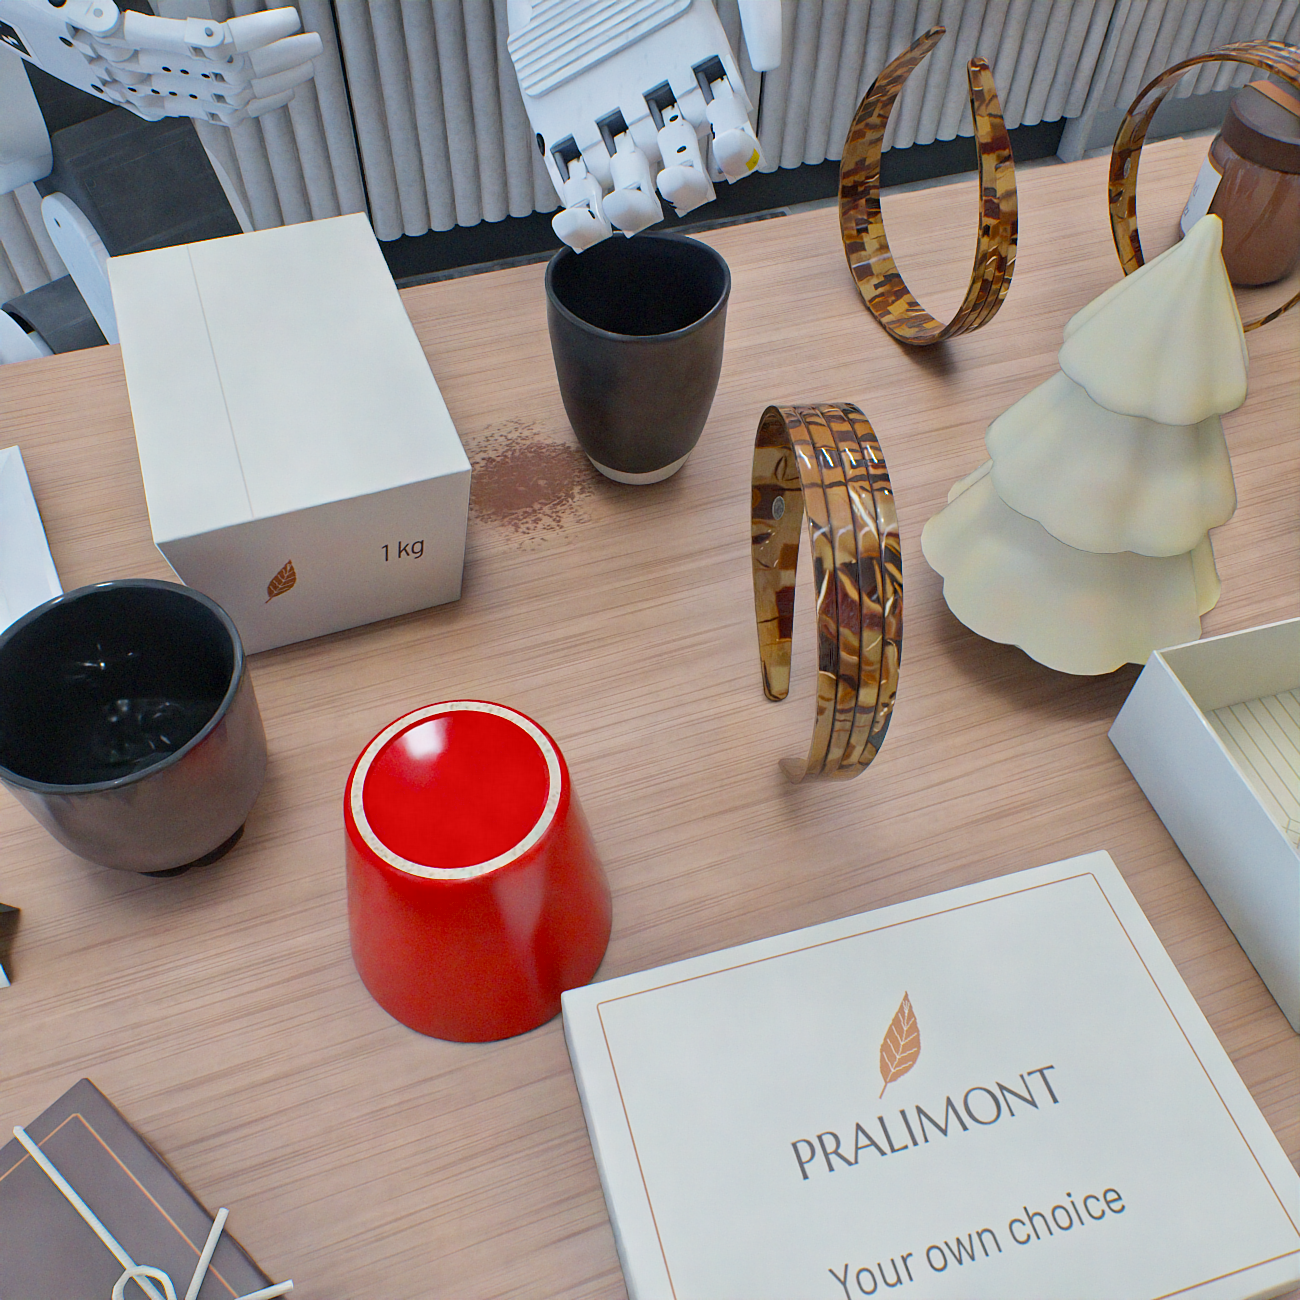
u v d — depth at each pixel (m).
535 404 0.633
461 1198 0.387
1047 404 0.458
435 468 0.474
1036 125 2.284
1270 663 0.494
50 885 0.453
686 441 0.570
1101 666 0.480
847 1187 0.356
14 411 0.622
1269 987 0.435
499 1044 0.419
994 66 2.111
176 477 0.468
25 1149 0.355
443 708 0.397
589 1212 0.385
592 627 0.538
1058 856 0.469
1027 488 0.458
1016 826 0.477
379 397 0.500
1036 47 2.096
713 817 0.477
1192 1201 0.355
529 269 0.709
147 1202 0.347
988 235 0.578
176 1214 0.345
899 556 0.371
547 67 0.449
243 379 0.506
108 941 0.440
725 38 0.440
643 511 0.584
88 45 0.520
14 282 1.795
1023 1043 0.384
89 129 0.900
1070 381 0.450
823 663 0.373
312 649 0.527
